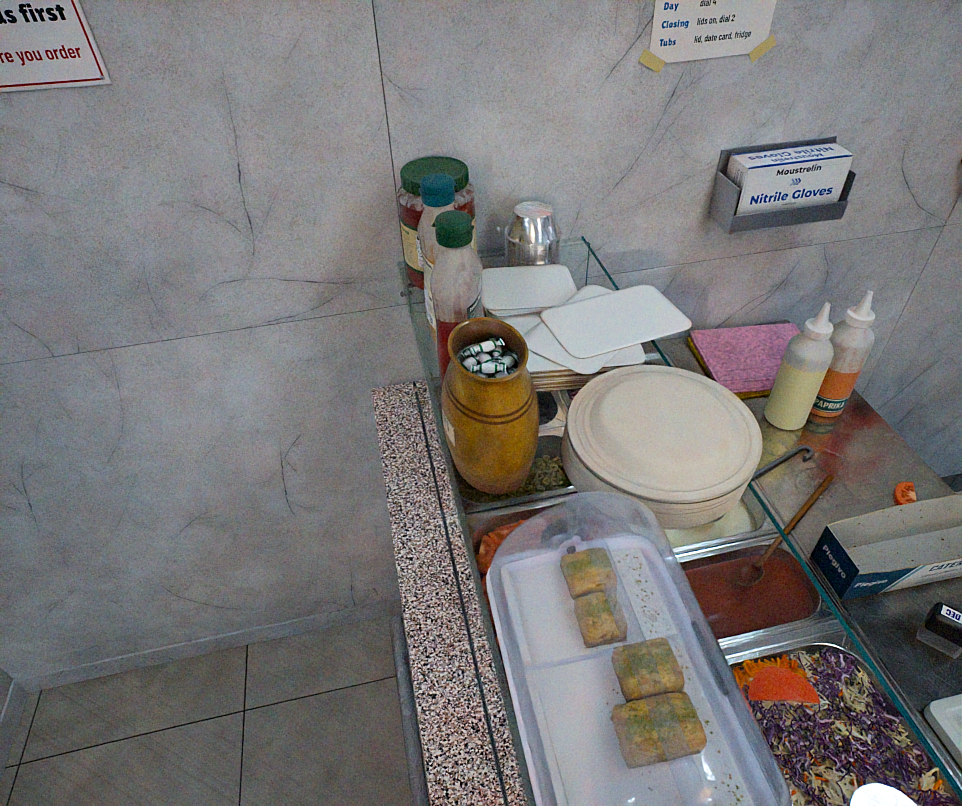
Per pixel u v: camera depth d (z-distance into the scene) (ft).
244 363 4.248
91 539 4.974
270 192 3.565
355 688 5.996
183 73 3.105
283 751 5.610
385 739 5.663
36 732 5.783
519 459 2.447
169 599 5.651
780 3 3.512
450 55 3.315
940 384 6.104
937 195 4.618
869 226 4.665
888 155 4.305
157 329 3.949
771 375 4.503
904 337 5.548
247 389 4.388
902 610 3.258
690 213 4.257
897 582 3.265
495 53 3.356
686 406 2.615
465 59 3.343
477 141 3.635
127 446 4.475
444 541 3.627
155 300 3.824
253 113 3.287
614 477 2.428
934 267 5.080
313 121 3.376
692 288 4.676
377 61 3.259
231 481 4.905
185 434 4.519
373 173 3.624
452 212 2.615
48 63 2.952
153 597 5.586
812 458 4.009
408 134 3.526
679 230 4.325
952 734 2.771
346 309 4.155
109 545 5.059
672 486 2.383
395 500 3.847
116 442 4.432
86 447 4.403
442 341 2.831
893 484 3.845
